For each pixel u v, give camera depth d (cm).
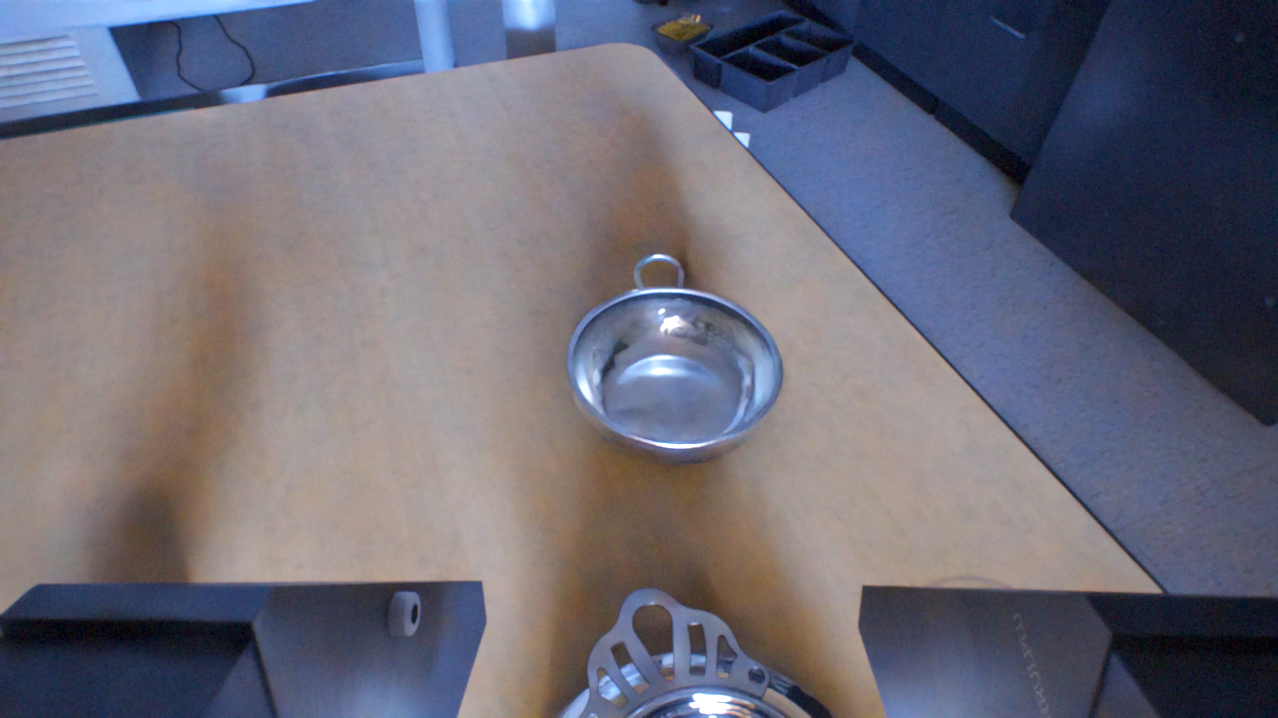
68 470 29.3
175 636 7.4
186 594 7.7
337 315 35.5
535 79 51.2
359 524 28.2
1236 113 118.0
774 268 38.8
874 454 31.1
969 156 187.7
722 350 33.9
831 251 39.9
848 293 37.7
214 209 40.5
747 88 197.3
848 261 39.4
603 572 27.2
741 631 25.9
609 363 33.5
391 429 31.1
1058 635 7.9
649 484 29.8
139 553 27.1
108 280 36.6
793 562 27.7
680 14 226.2
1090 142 141.6
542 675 24.7
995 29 165.9
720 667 24.3
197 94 94.5
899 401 33.1
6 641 7.4
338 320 35.3
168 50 210.4
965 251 162.4
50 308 35.2
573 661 25.0
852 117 198.5
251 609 7.5
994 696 9.4
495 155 44.9
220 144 44.7
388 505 28.7
